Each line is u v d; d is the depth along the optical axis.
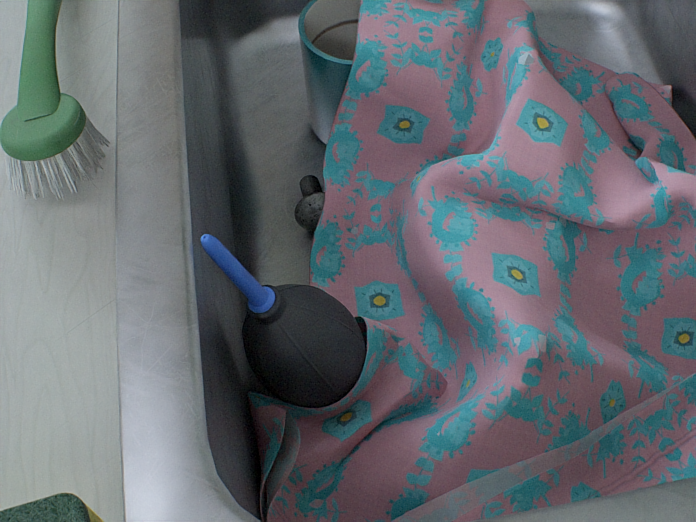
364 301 0.578
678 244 0.532
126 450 0.346
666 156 0.607
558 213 0.524
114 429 0.354
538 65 0.558
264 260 0.595
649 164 0.549
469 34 0.593
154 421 0.353
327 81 0.590
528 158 0.526
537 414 0.460
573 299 0.525
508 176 0.522
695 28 0.614
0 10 0.503
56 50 0.480
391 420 0.522
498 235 0.519
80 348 0.376
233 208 0.604
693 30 0.617
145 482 0.338
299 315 0.458
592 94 0.671
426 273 0.527
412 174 0.610
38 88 0.410
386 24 0.581
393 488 0.476
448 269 0.505
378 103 0.582
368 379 0.508
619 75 0.664
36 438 0.353
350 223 0.602
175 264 0.394
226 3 0.680
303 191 0.615
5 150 0.401
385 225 0.603
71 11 0.498
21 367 0.371
